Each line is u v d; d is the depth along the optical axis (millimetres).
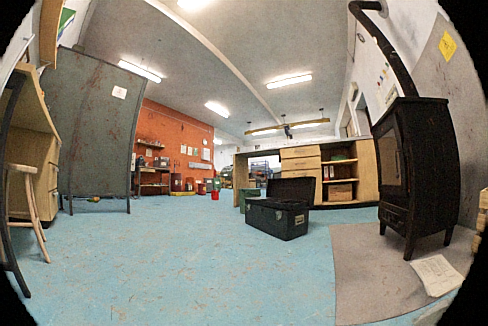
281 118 5792
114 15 960
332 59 2287
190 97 4144
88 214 1009
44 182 394
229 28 1861
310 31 1725
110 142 1319
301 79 3174
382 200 616
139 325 167
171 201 2901
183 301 334
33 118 211
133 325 157
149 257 602
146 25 1458
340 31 1499
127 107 1505
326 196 2092
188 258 671
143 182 3682
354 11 520
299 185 1249
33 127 269
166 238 919
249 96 3865
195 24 1703
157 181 4103
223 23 1744
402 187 371
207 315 282
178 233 1058
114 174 1349
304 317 238
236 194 2465
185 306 310
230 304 343
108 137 1294
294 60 2583
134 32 1508
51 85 514
